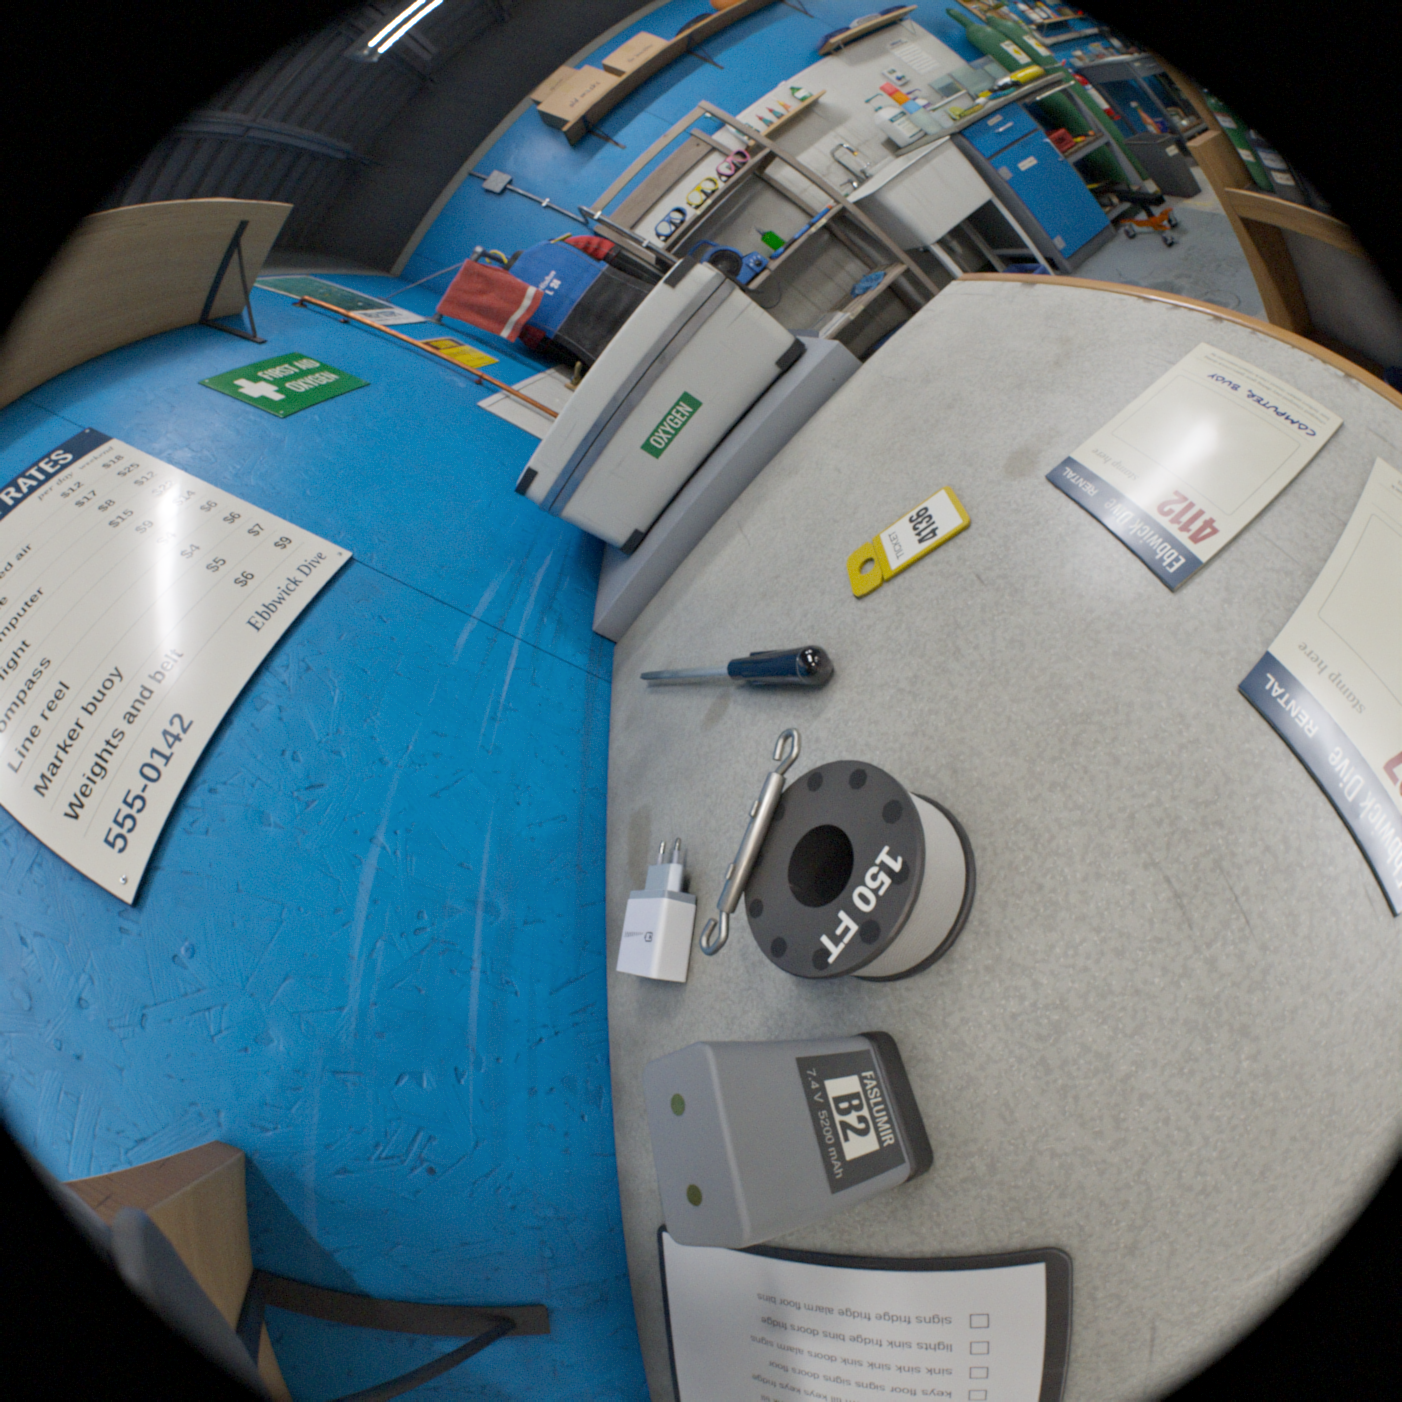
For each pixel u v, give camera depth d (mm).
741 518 472
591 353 1485
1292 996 55
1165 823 114
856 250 1605
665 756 399
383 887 273
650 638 533
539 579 617
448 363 955
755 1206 82
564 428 477
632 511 563
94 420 167
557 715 488
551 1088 257
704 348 430
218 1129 103
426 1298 105
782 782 200
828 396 435
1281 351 69
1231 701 104
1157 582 137
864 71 731
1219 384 107
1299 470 76
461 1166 186
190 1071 112
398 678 380
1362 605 56
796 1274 120
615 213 1416
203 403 330
